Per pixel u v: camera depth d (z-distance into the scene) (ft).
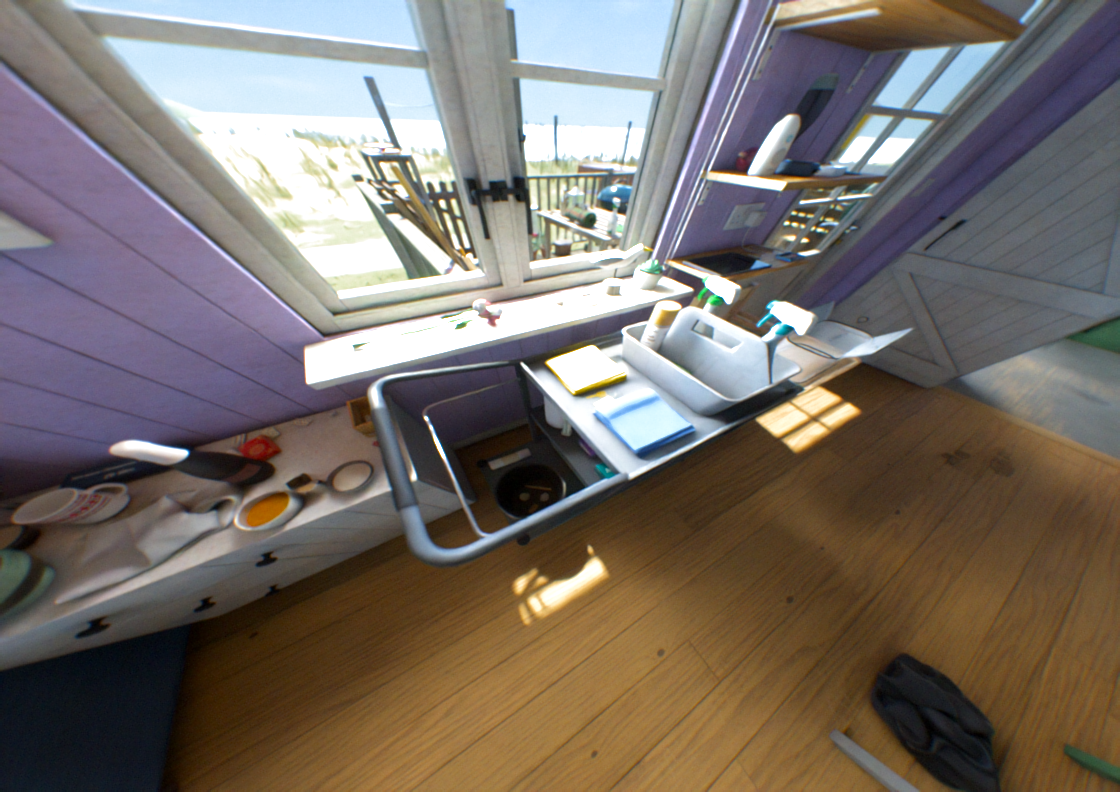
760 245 3.366
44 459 1.814
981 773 2.177
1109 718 2.630
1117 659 2.933
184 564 1.652
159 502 1.823
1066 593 3.352
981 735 2.400
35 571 1.485
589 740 2.453
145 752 2.124
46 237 1.108
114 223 1.154
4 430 1.583
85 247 1.172
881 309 5.891
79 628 1.720
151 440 2.041
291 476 2.073
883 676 2.604
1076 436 5.162
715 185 2.416
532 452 4.109
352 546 2.896
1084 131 3.510
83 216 1.111
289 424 2.422
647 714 2.571
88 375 1.546
